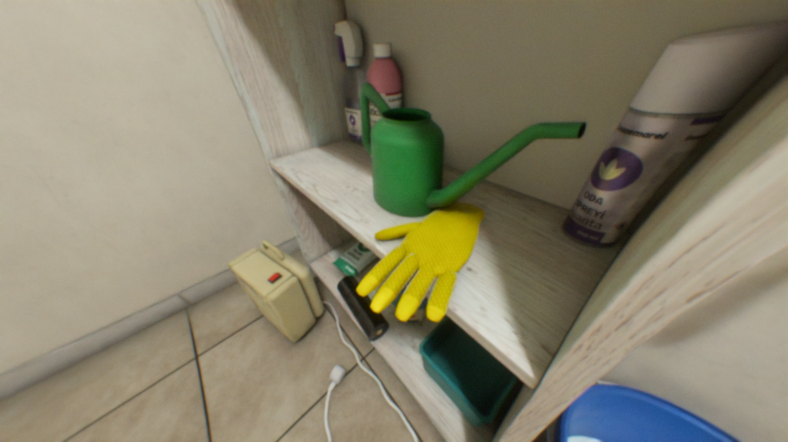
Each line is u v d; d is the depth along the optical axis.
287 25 0.530
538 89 0.367
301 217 0.751
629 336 0.137
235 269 0.650
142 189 0.639
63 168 0.560
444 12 0.422
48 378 0.709
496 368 0.571
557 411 0.206
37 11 0.483
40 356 0.684
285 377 0.650
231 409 0.609
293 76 0.573
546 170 0.404
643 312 0.127
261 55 0.521
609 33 0.300
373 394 0.611
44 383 0.701
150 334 0.772
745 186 0.090
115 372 0.700
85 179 0.582
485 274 0.304
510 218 0.391
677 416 0.395
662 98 0.241
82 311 0.684
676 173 0.309
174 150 0.642
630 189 0.282
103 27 0.519
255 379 0.652
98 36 0.520
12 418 0.654
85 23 0.508
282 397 0.618
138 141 0.600
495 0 0.364
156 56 0.566
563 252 0.330
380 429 0.561
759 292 0.327
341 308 0.798
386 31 0.527
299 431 0.567
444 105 0.494
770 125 0.109
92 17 0.510
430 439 0.547
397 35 0.510
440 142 0.349
